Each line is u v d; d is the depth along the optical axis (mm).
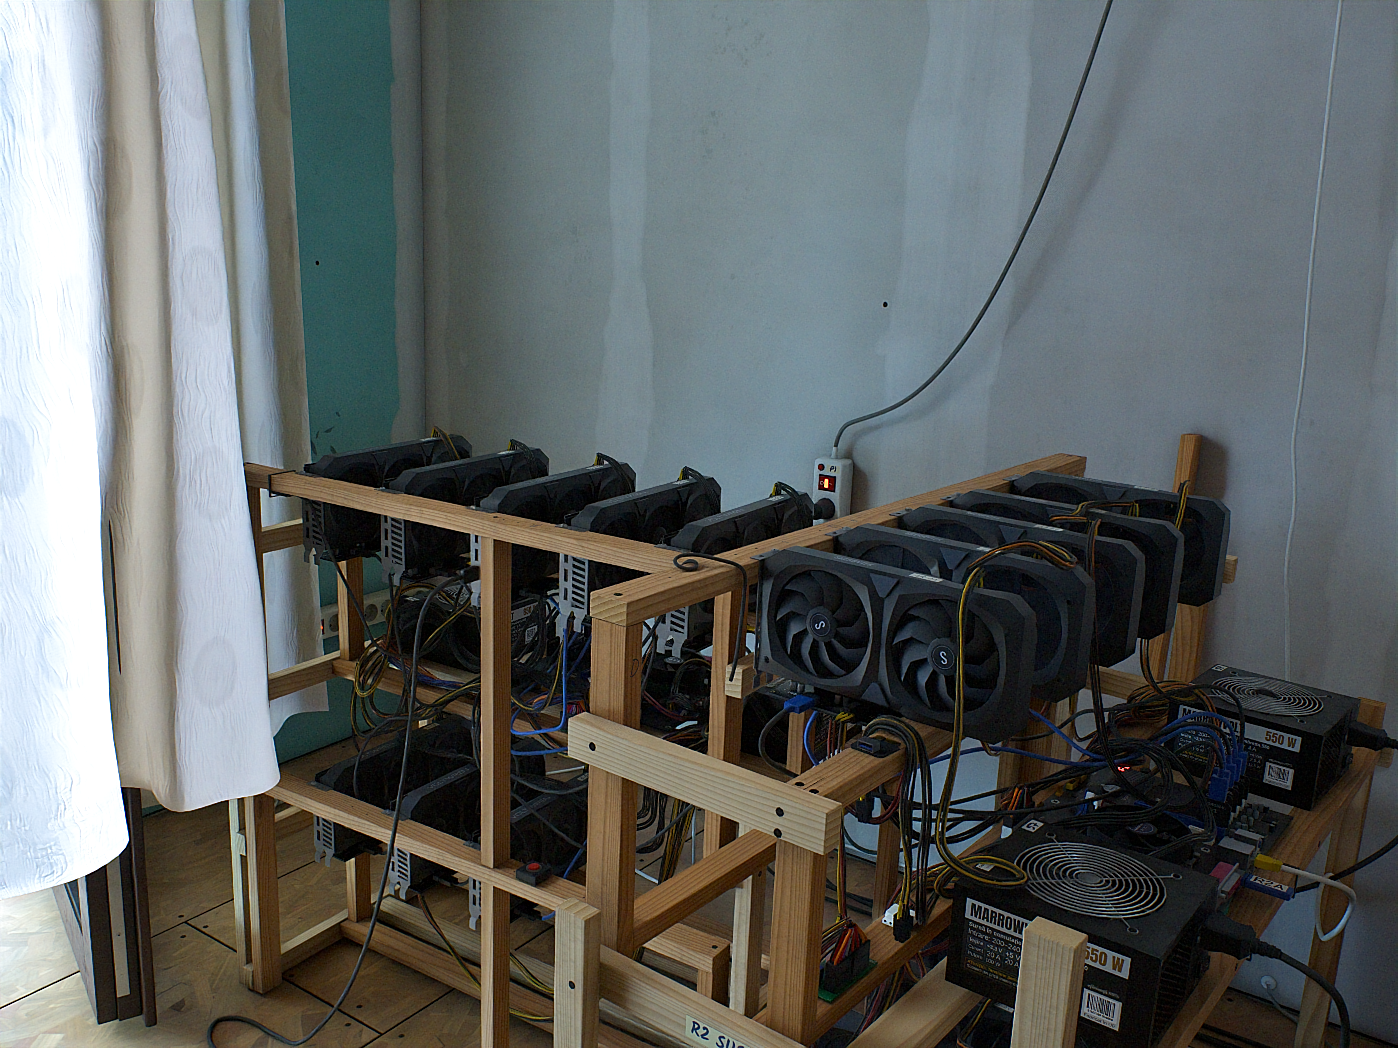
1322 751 1330
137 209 1468
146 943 1724
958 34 1949
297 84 2371
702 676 1779
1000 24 1909
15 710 1493
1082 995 941
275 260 2183
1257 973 1942
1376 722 1546
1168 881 1008
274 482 1626
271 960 1860
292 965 1925
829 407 2195
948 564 1107
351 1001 1857
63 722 1496
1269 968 1930
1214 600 1879
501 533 1430
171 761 1535
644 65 2289
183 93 1440
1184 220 1809
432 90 2596
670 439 2405
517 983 1916
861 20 2035
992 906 975
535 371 2571
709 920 1644
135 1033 1767
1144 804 1296
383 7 2500
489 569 1456
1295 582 1810
